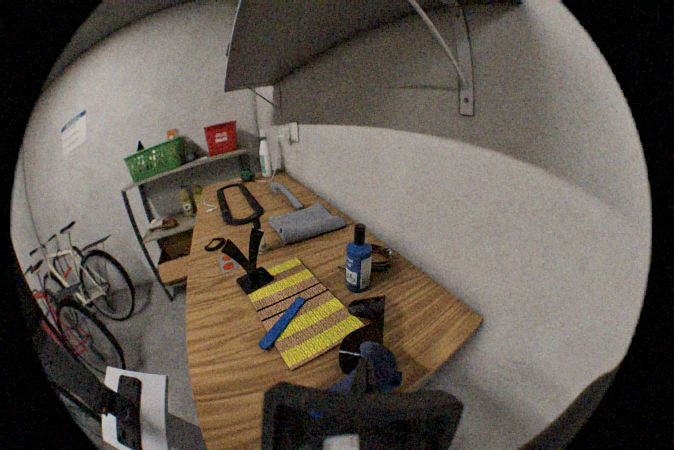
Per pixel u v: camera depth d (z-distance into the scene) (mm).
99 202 1025
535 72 107
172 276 1314
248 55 417
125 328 1014
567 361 104
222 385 206
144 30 583
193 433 251
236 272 425
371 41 327
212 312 324
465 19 145
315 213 643
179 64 994
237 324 307
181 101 1168
